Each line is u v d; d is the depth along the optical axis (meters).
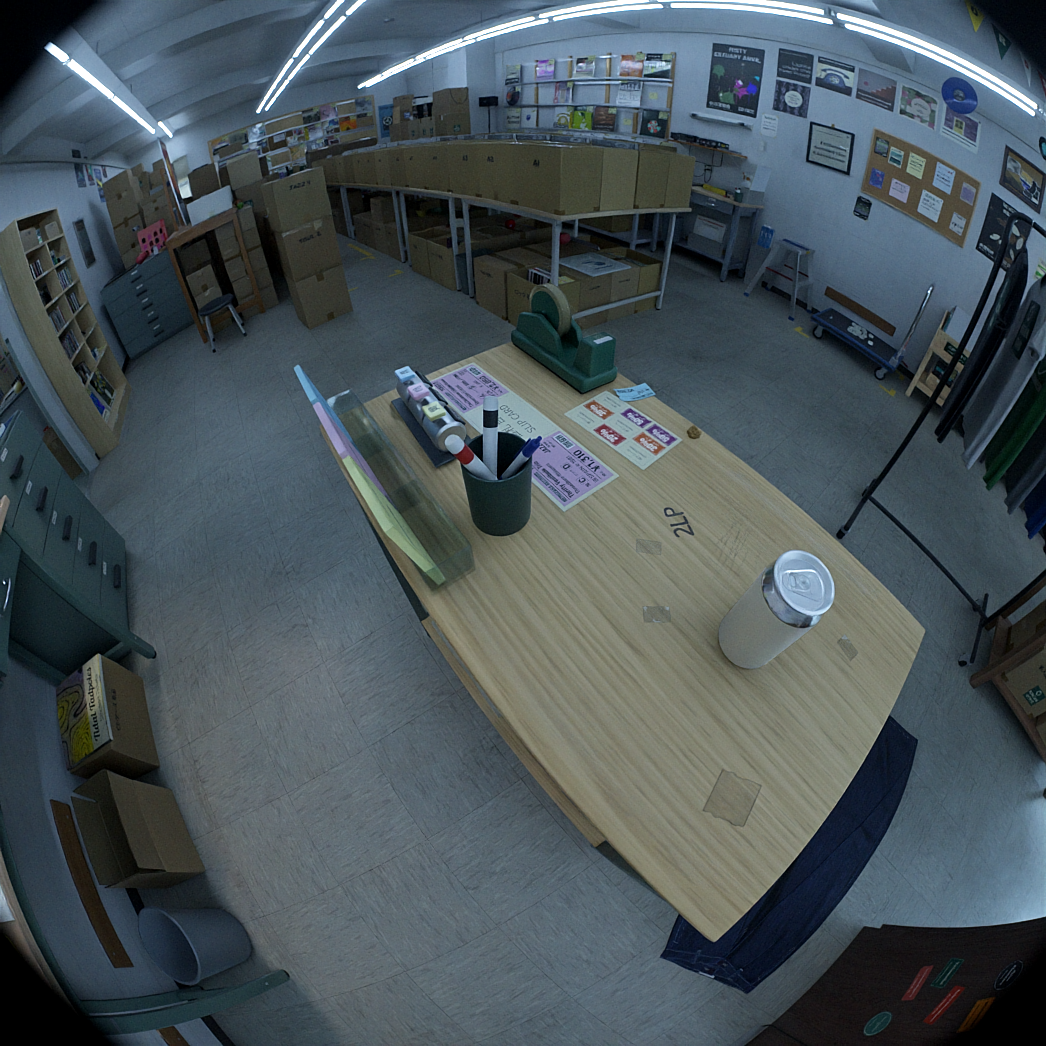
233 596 1.267
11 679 0.512
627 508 0.493
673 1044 0.412
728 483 0.520
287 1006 0.427
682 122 2.567
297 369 0.482
